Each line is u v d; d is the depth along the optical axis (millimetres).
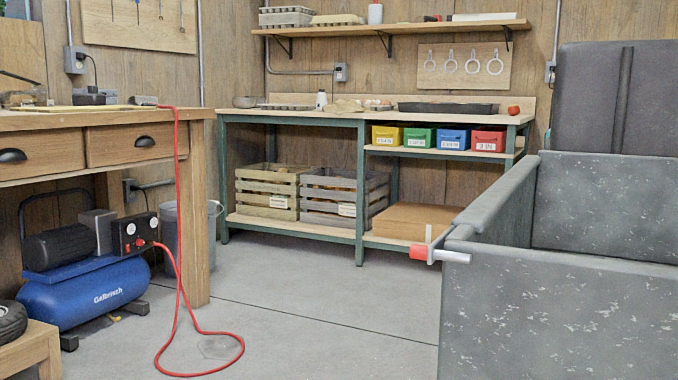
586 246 1412
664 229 1328
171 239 2741
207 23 3204
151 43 2795
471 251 603
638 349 544
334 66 3503
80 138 1766
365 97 3481
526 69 3053
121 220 2157
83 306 2033
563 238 1434
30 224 2293
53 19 2303
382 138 2841
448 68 3223
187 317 2308
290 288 2662
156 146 2079
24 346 1671
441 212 3087
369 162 3564
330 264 3038
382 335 2164
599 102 1401
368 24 3185
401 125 3175
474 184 3286
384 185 3318
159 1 2783
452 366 635
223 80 3391
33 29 2226
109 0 2534
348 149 3615
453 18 2900
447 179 3354
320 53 3590
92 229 2159
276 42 3721
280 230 3208
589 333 562
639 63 1349
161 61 2895
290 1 3624
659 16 2739
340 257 3168
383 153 2868
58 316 1942
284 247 3353
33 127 1571
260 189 3352
